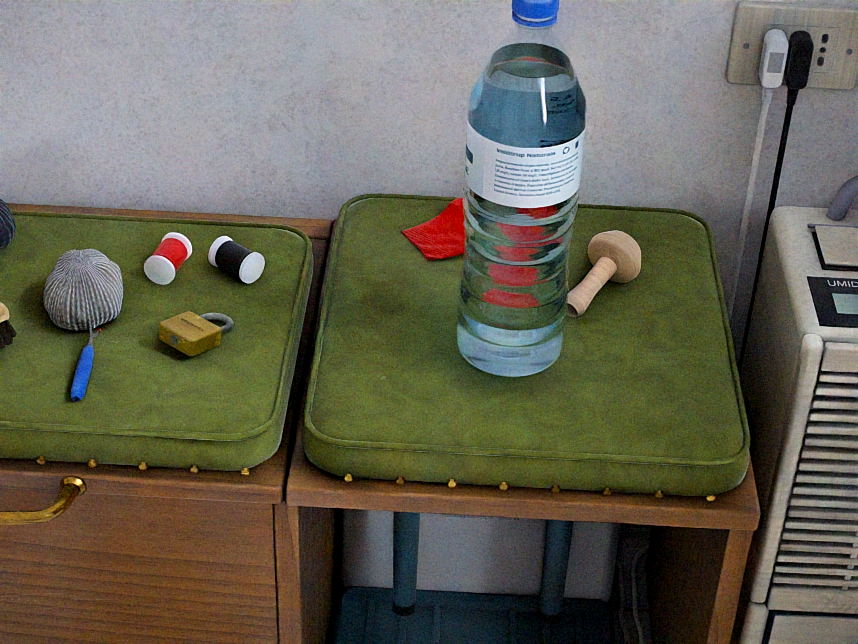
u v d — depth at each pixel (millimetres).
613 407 1224
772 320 1368
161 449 1195
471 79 1433
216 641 1325
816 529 1367
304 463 1224
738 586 1255
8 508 1244
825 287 1294
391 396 1226
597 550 1601
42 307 1315
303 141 1479
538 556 1610
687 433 1200
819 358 1237
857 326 1251
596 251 1350
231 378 1237
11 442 1197
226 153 1491
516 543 1600
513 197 1133
